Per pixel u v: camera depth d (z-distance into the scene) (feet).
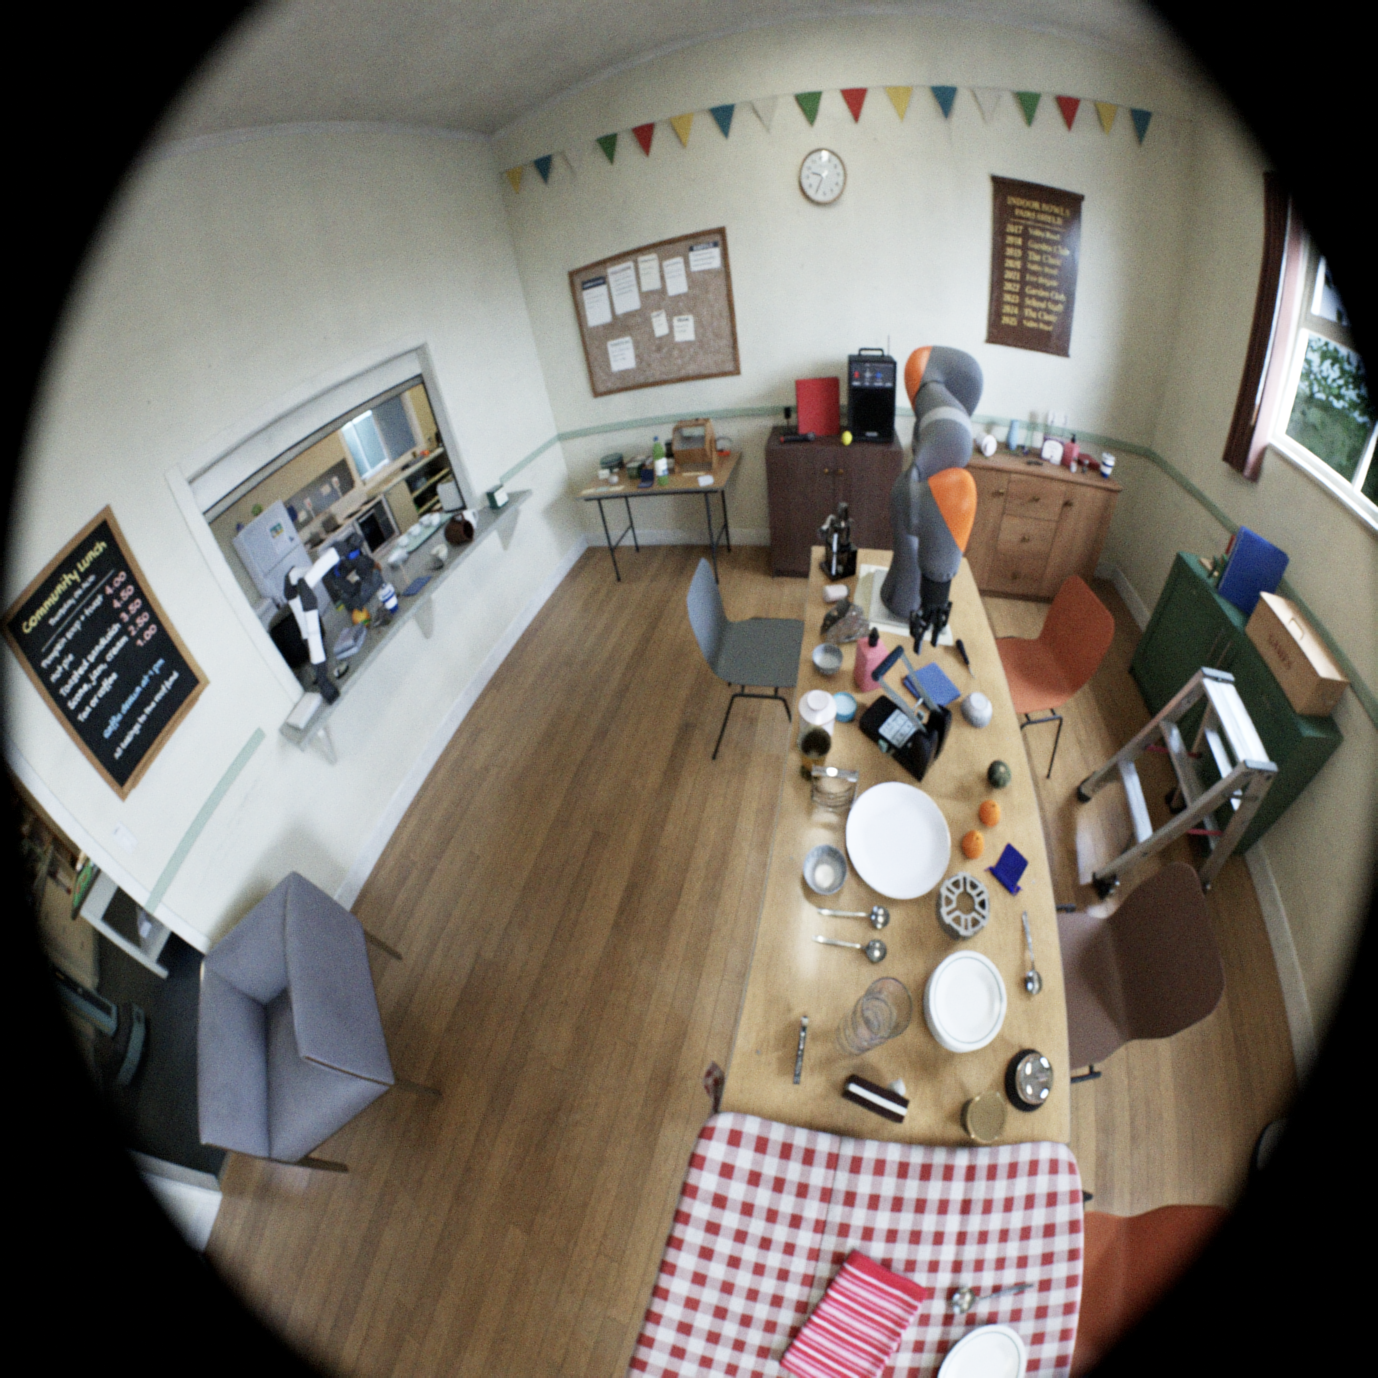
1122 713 5.465
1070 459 6.216
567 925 5.217
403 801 6.858
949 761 3.347
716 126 5.577
